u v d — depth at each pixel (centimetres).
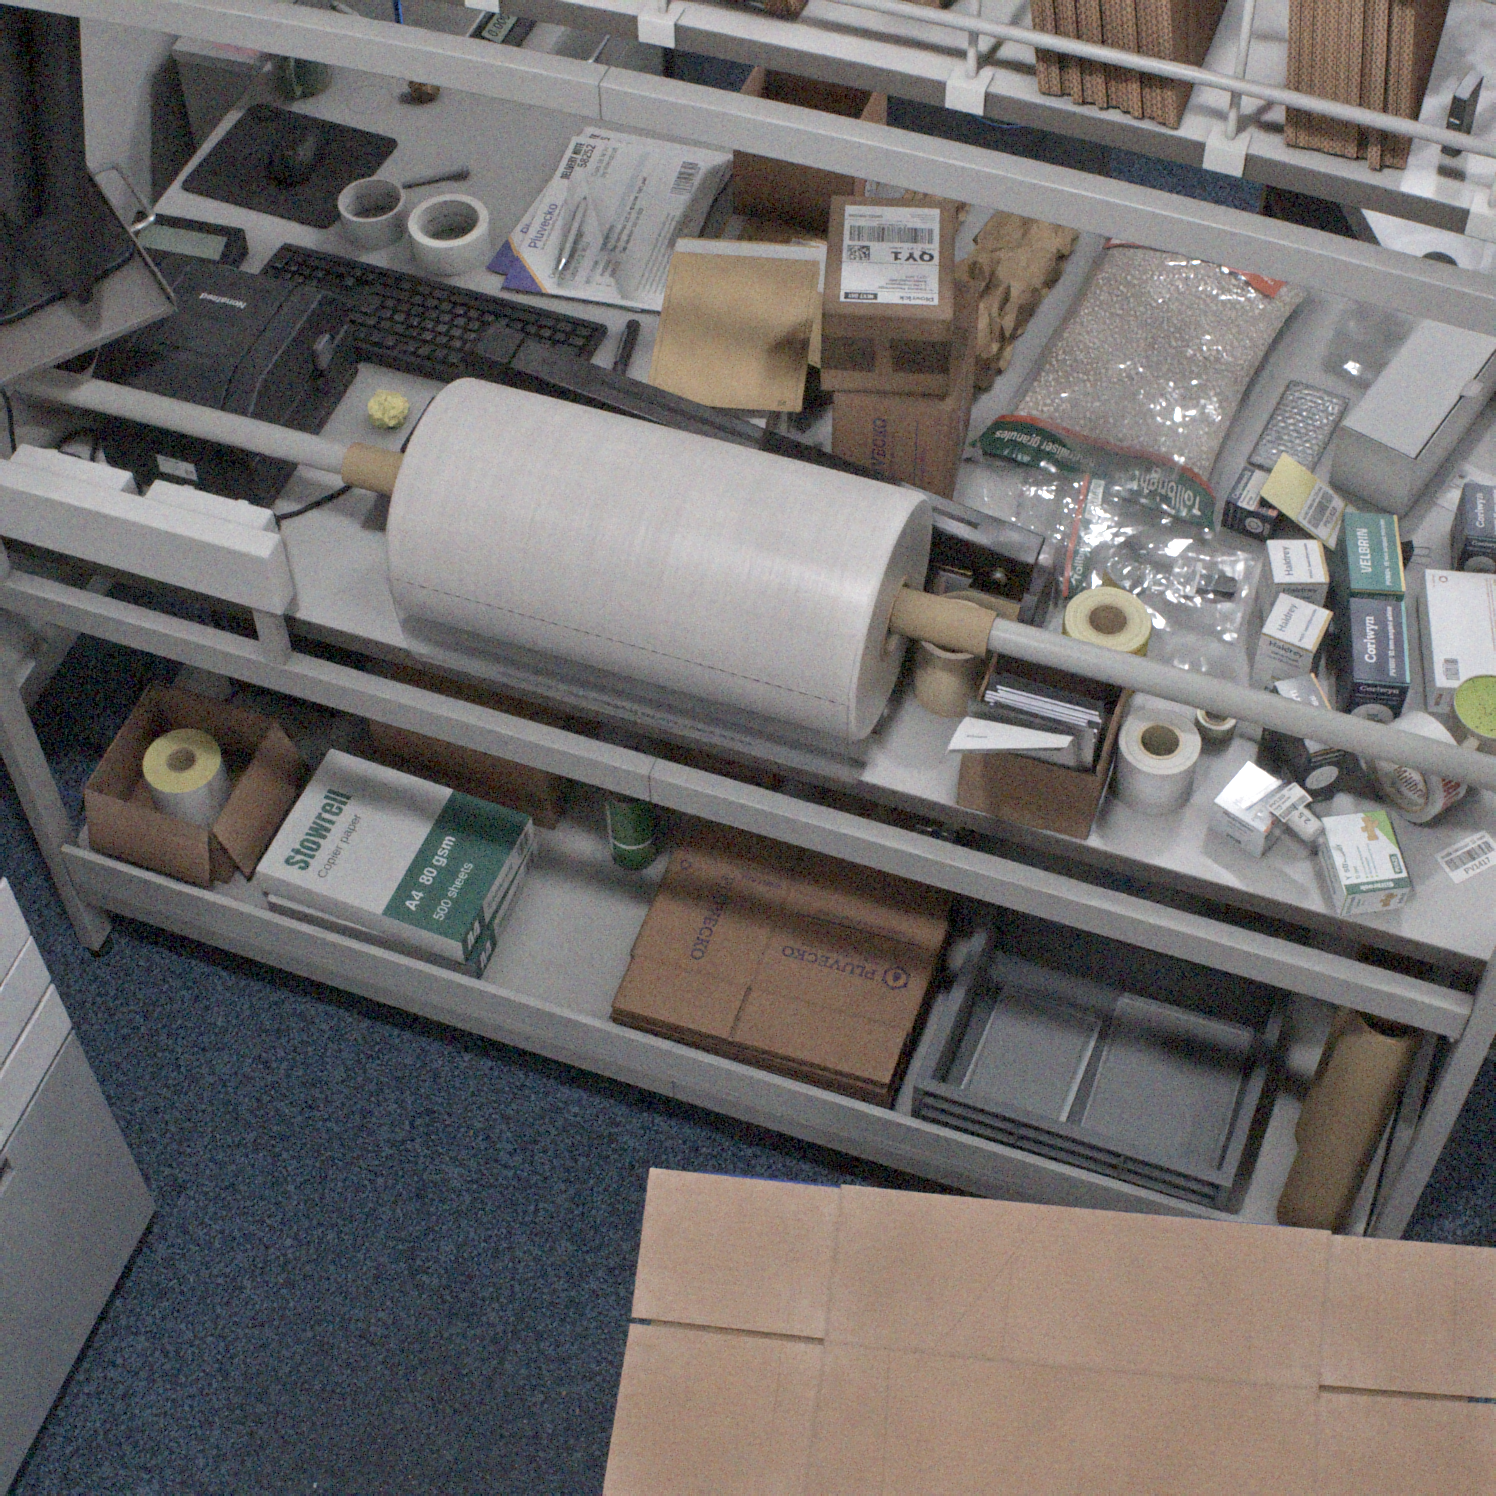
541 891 333.4
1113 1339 238.2
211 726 342.8
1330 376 293.6
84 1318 309.6
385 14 351.7
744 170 305.8
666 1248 243.4
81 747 376.4
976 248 299.8
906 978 313.6
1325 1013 320.0
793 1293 241.3
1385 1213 280.8
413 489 247.9
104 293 258.6
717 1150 334.6
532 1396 313.8
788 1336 240.5
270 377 272.7
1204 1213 296.9
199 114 368.1
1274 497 275.2
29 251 248.9
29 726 314.3
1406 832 254.3
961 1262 241.3
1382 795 256.6
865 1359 238.6
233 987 350.7
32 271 259.0
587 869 335.3
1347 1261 238.9
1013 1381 236.9
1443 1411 233.4
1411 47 169.3
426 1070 342.5
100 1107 298.3
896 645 254.7
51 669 384.0
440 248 302.3
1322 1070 294.2
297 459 261.7
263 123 324.4
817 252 282.0
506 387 256.6
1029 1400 235.7
